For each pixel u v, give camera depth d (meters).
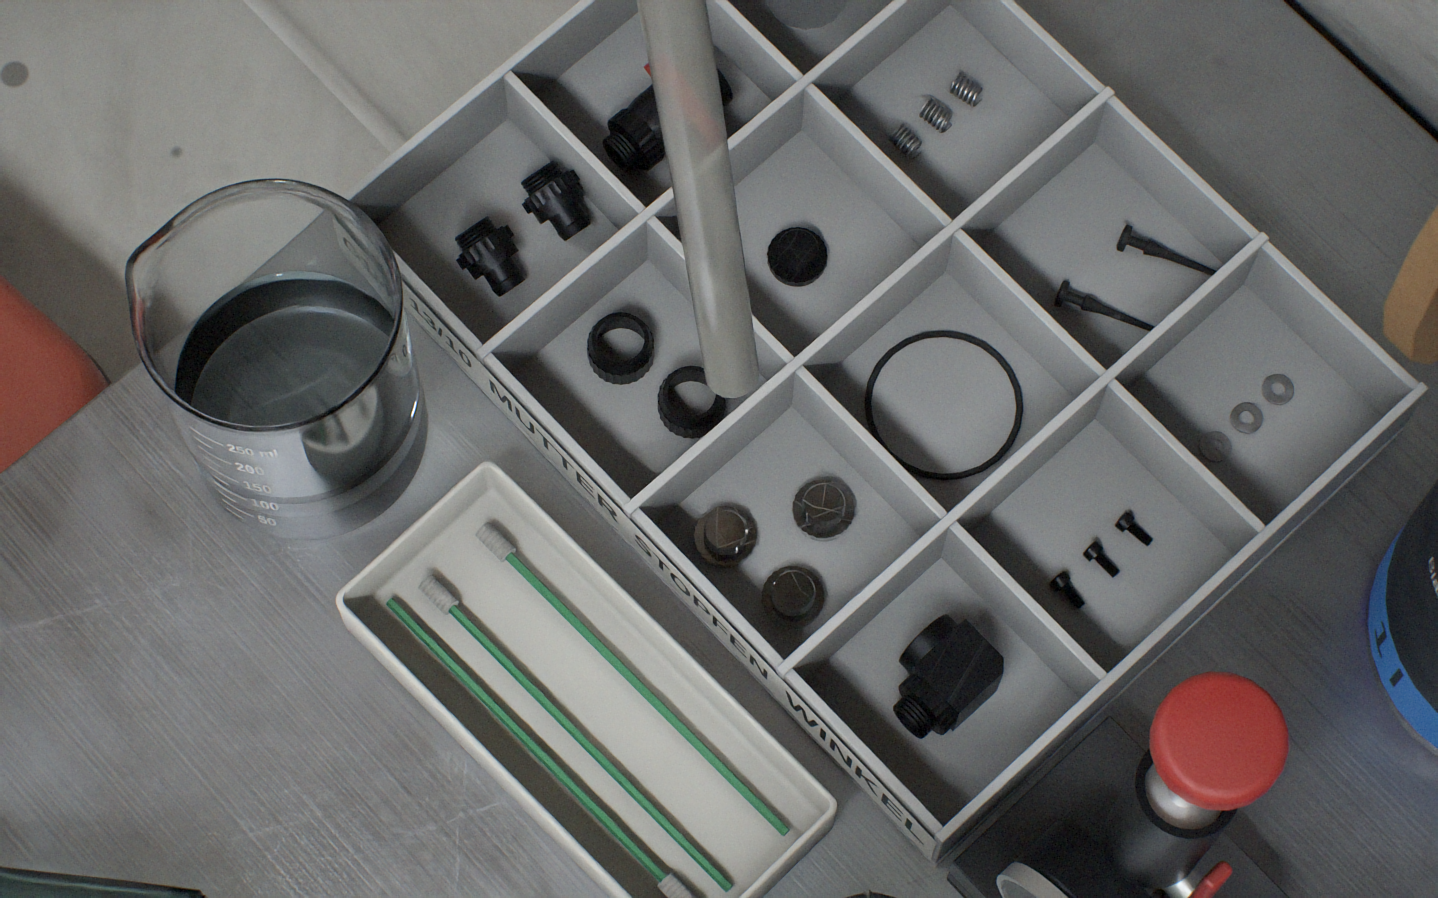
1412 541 0.793
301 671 0.846
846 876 0.827
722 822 0.830
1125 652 0.846
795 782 0.829
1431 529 0.770
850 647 0.846
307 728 0.840
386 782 0.835
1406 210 0.895
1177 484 0.852
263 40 1.301
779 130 0.884
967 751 0.836
